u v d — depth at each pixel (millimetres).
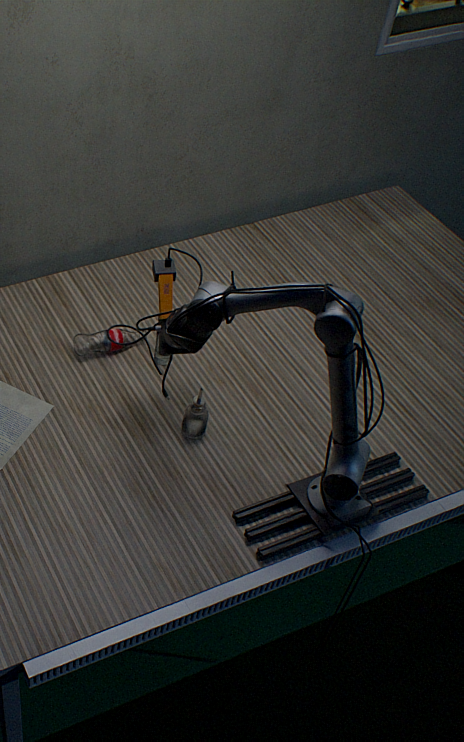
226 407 1883
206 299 1446
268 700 2201
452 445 1825
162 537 1652
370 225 2347
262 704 2194
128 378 1936
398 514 1705
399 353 2011
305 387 1930
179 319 1479
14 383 1917
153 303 2109
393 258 2252
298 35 2016
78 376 1936
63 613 1539
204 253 2247
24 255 2154
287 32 1998
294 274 2198
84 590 1571
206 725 2154
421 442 1829
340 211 2388
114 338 1956
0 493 1713
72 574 1593
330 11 2005
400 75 2237
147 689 1970
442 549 2244
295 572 1626
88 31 1794
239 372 1957
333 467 1580
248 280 2177
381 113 2307
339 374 1442
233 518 1683
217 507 1703
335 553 1641
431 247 2287
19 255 2147
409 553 2233
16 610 1541
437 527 2290
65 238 2169
